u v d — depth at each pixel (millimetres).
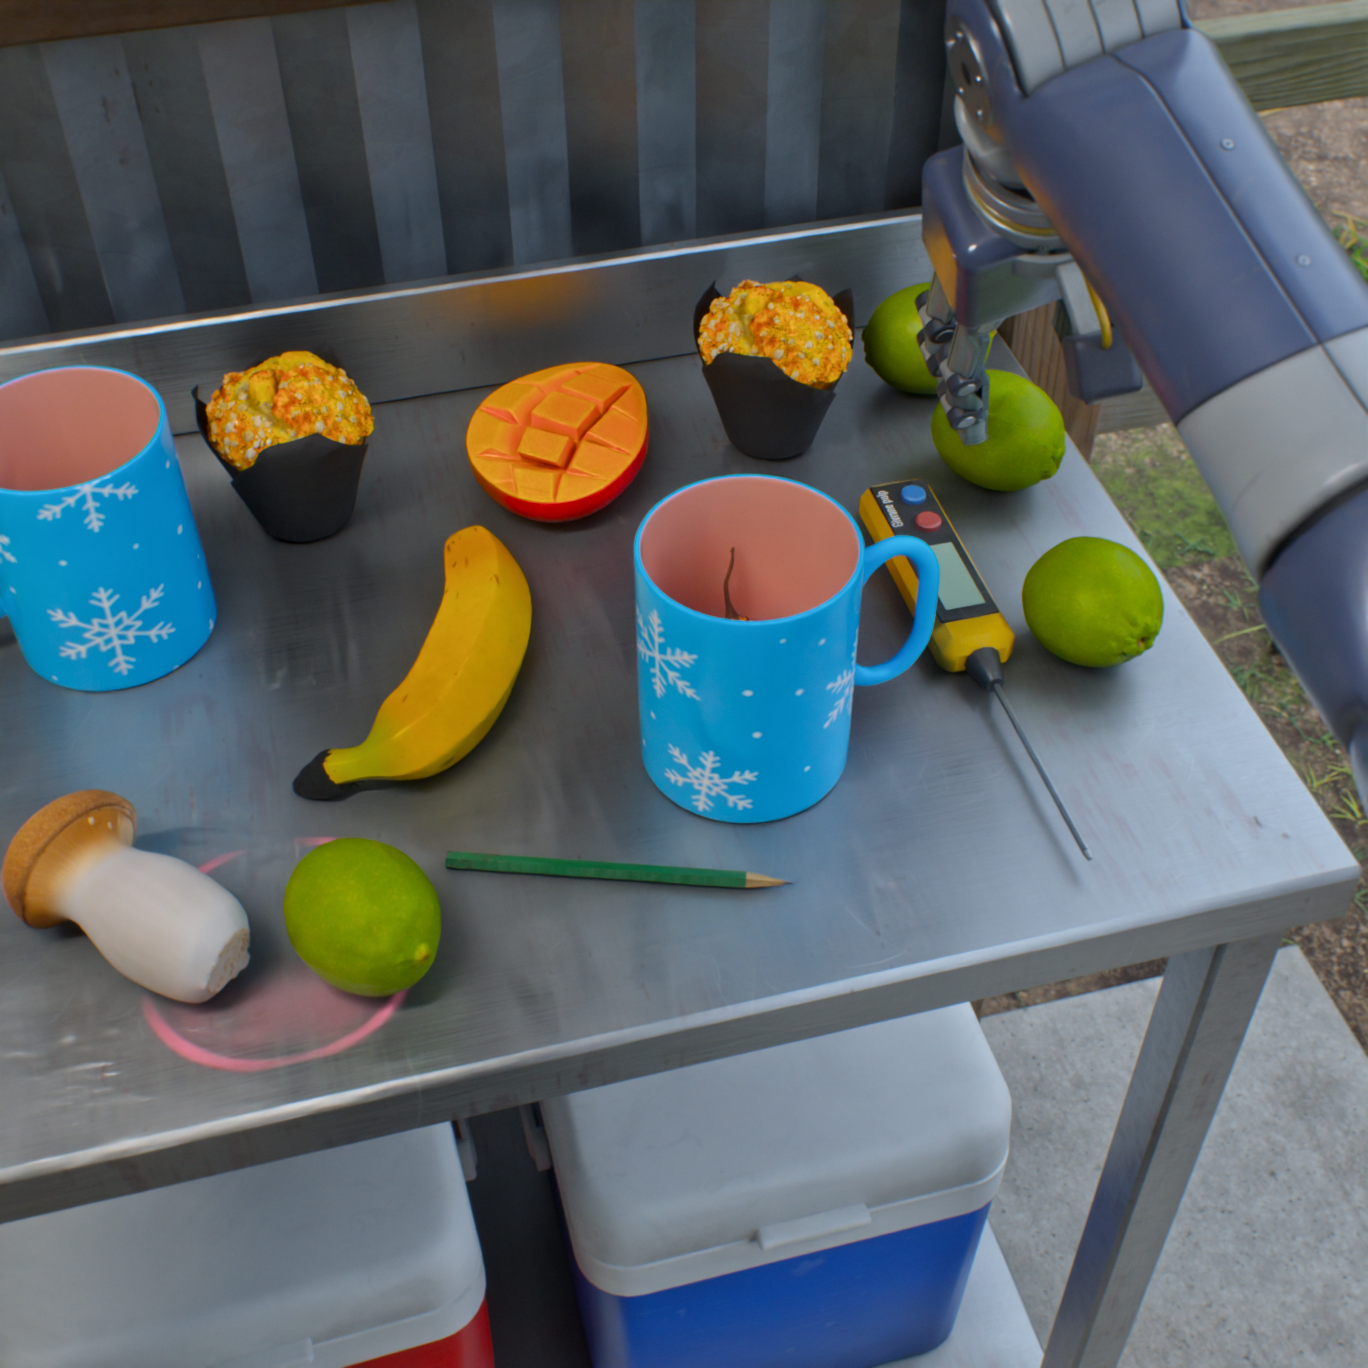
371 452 972
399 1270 1001
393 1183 1035
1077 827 763
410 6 926
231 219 968
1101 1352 1113
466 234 1021
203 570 854
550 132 992
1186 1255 1594
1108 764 806
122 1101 686
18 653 863
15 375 932
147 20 840
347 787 791
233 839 779
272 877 764
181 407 971
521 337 996
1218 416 507
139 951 685
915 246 1022
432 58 947
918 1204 1087
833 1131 1057
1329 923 1860
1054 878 760
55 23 830
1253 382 498
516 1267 1318
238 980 726
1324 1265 1587
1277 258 506
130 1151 674
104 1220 1020
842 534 750
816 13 985
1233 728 821
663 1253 1048
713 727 740
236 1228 1016
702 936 739
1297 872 761
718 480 760
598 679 847
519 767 807
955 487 947
